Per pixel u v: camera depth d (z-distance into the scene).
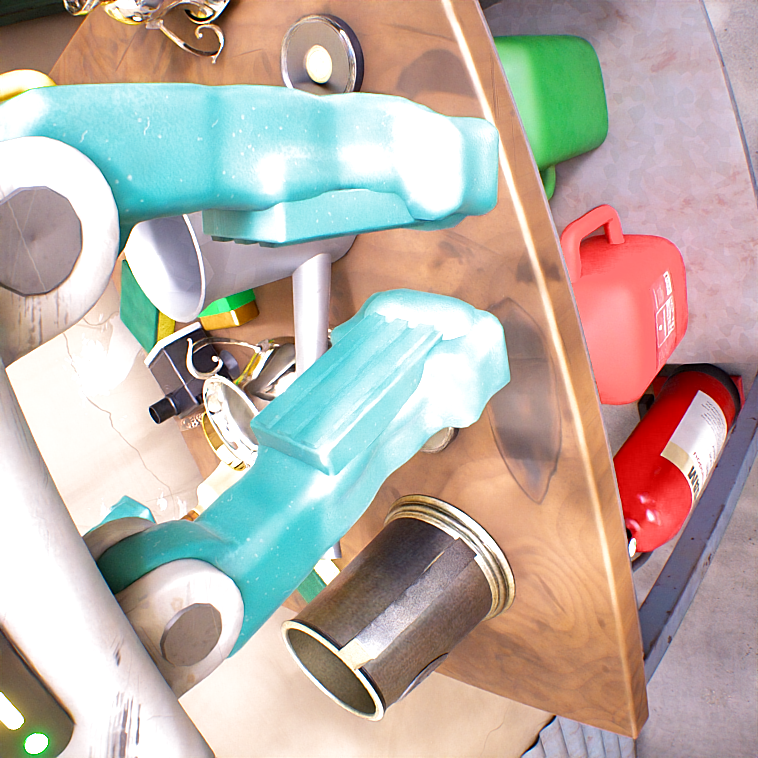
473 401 0.100
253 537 0.081
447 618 0.357
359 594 0.352
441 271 0.311
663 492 0.786
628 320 0.647
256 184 0.066
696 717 1.414
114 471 0.627
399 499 0.426
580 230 0.670
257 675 0.741
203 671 0.073
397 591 0.353
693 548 0.494
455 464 0.372
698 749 1.461
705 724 1.401
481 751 1.072
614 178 0.777
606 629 0.348
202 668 0.073
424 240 0.309
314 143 0.071
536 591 0.376
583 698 0.396
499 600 0.390
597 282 0.660
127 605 0.064
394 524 0.405
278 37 0.305
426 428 0.104
